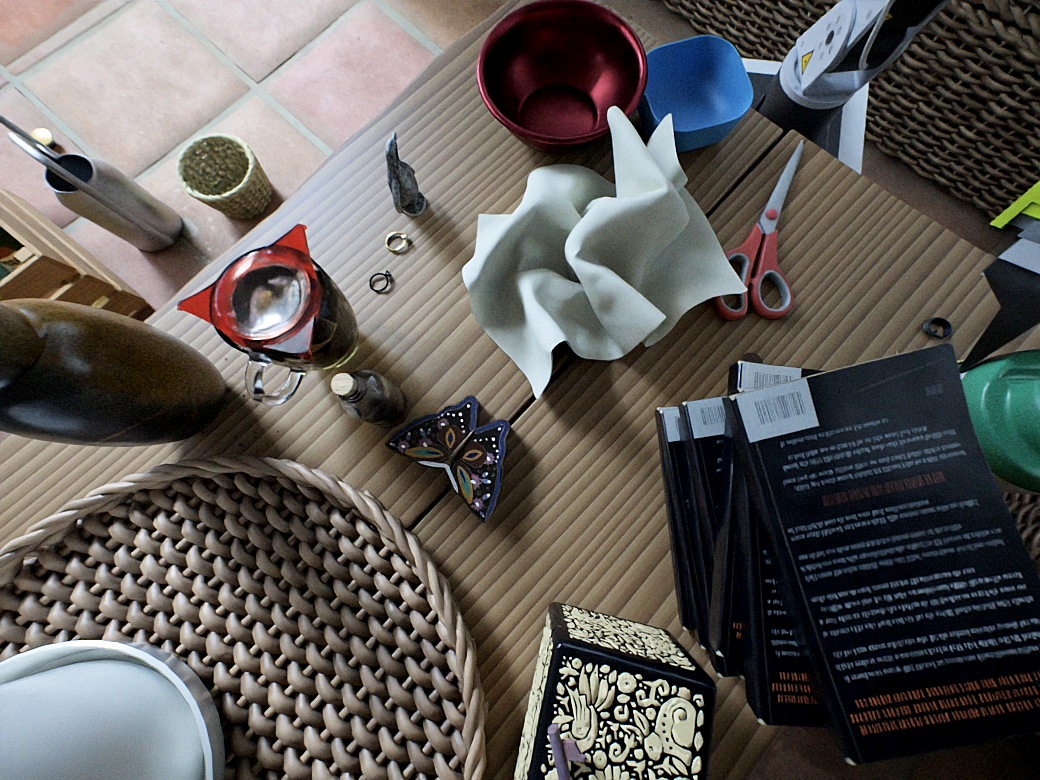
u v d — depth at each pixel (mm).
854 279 401
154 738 276
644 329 331
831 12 460
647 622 342
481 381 385
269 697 319
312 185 430
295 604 330
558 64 442
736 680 333
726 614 243
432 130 442
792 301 386
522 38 420
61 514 335
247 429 379
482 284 363
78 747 243
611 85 430
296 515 350
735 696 330
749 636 227
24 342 238
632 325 336
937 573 203
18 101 1106
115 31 1149
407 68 1121
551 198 351
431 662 320
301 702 319
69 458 376
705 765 244
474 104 448
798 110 521
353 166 434
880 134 993
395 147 357
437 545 357
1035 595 202
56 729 244
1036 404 237
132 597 335
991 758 785
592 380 385
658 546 354
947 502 207
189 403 322
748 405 214
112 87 1114
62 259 832
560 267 403
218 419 382
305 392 386
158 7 1164
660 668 256
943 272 401
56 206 1046
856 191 420
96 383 262
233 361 393
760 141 433
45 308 258
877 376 212
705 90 436
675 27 1134
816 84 505
